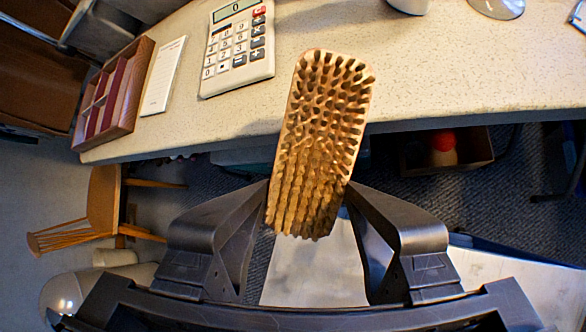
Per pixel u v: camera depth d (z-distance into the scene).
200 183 1.220
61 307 0.595
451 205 0.715
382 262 0.095
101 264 1.222
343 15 0.213
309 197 0.138
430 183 0.765
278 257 0.310
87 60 0.520
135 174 1.535
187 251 0.072
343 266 0.271
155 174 1.418
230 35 0.254
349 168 0.132
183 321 0.051
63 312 0.591
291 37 0.234
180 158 1.235
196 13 0.336
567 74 0.109
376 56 0.190
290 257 0.303
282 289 0.296
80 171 1.212
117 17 0.377
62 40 0.357
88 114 0.443
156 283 0.060
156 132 0.301
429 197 0.756
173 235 0.072
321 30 0.220
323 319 0.052
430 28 0.172
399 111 0.172
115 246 1.391
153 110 0.305
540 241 0.530
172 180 1.328
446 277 0.056
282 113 0.217
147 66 0.359
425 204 0.758
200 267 0.066
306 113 0.126
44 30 0.439
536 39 0.125
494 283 0.051
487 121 0.159
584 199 0.463
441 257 0.063
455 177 0.728
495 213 0.635
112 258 1.168
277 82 0.228
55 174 1.042
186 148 0.280
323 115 0.125
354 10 0.209
